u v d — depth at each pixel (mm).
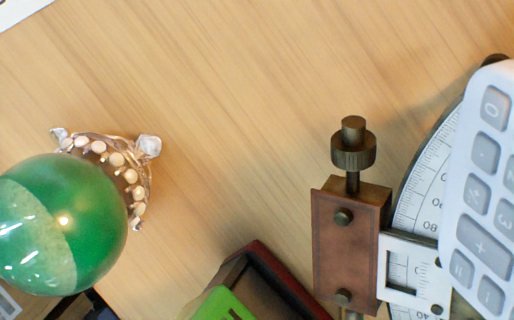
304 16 243
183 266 345
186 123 294
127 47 286
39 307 1812
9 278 283
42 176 279
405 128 249
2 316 1747
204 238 327
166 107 294
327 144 268
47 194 275
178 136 300
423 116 244
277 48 255
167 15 269
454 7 219
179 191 318
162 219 333
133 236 350
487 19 217
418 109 243
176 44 274
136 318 387
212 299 283
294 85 260
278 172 286
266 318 301
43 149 344
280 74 260
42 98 325
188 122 293
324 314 314
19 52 315
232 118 282
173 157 308
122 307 387
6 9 303
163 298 366
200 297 293
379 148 258
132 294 376
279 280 309
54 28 298
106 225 283
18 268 277
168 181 318
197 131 294
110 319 1845
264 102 270
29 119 337
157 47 279
